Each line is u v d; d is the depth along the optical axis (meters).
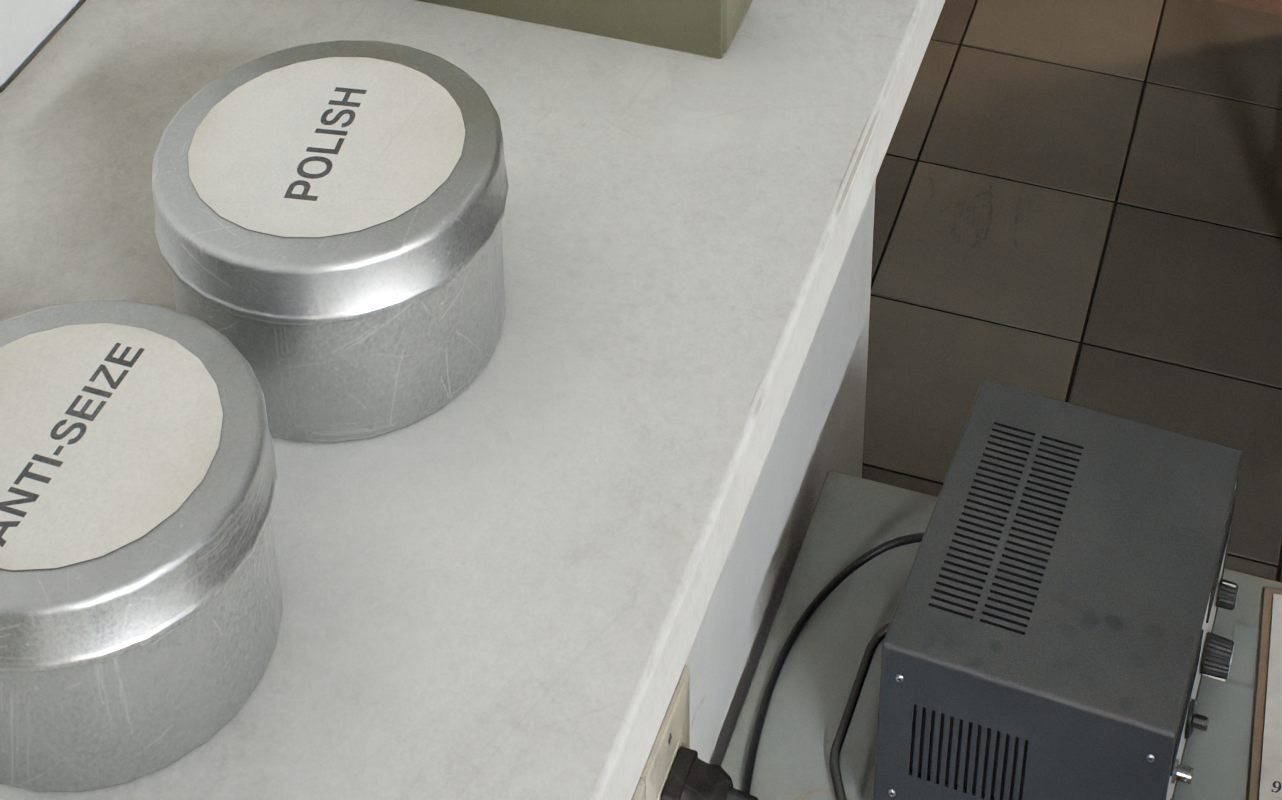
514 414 0.468
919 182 3.514
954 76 3.739
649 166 0.534
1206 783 1.508
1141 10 3.887
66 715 0.384
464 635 0.421
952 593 1.442
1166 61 3.762
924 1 0.589
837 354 1.784
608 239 0.513
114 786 0.395
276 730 0.405
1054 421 1.564
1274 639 1.599
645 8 0.569
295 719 0.406
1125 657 1.396
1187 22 3.855
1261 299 3.275
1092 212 3.445
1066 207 3.457
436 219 0.447
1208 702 1.563
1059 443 1.547
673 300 0.495
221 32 0.585
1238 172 3.517
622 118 0.549
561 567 0.434
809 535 1.700
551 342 0.485
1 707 0.384
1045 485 1.516
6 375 0.414
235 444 0.398
